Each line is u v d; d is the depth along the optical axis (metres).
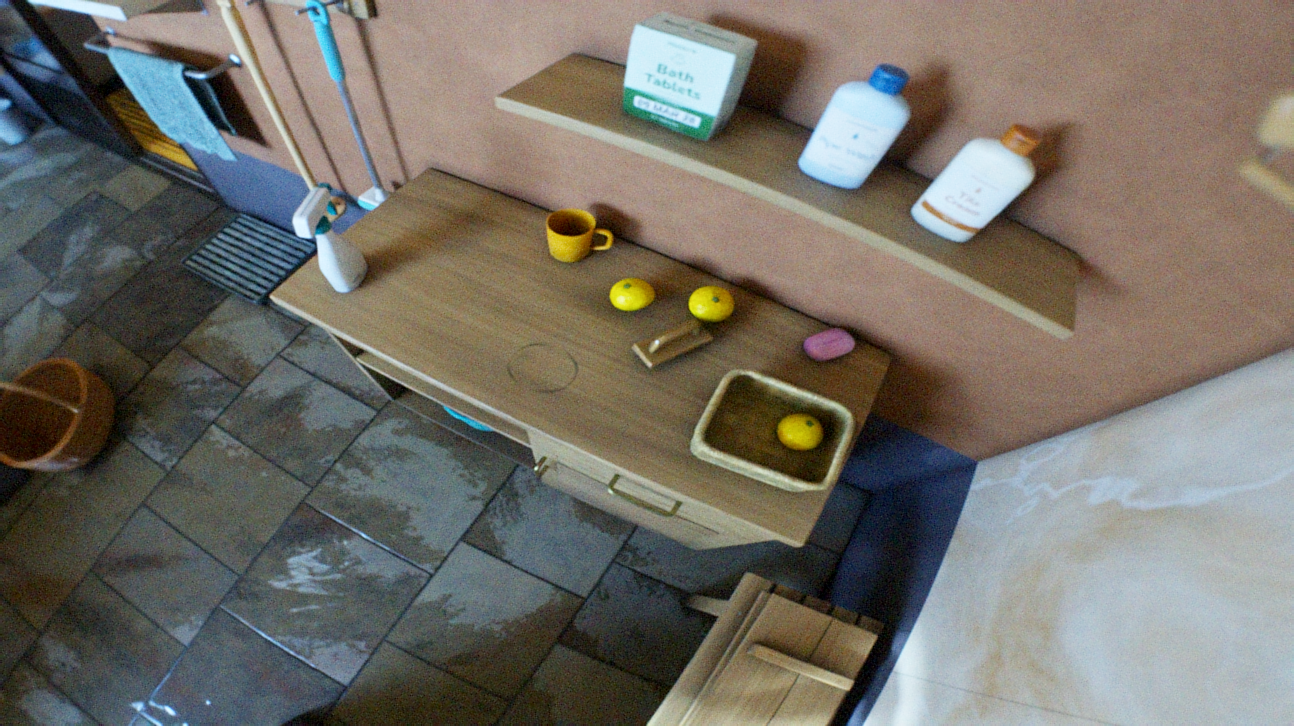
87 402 1.225
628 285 0.865
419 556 1.348
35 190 1.764
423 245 0.927
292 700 1.102
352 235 0.921
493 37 0.658
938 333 0.837
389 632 1.239
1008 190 0.450
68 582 1.119
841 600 1.299
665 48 0.469
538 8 0.587
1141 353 0.647
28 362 1.405
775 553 1.471
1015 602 0.739
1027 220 0.573
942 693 0.730
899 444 1.236
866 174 0.531
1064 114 0.437
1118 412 0.773
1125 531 0.621
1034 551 0.780
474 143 0.904
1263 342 0.512
